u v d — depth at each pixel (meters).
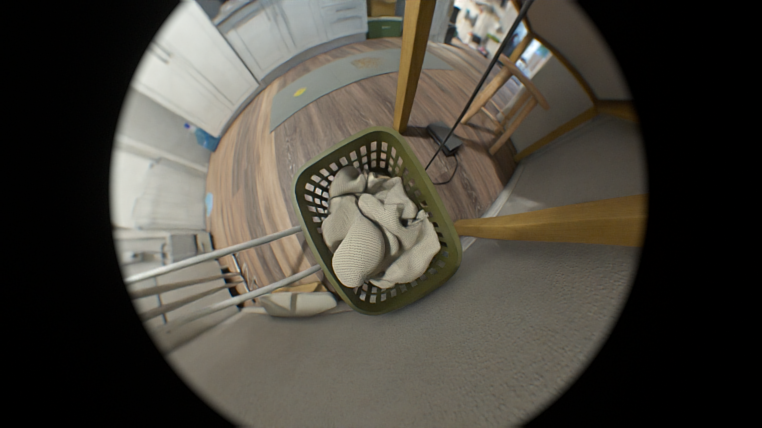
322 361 0.072
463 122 0.514
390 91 0.564
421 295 0.223
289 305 0.270
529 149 0.337
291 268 0.411
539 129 0.239
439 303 0.194
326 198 0.423
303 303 0.279
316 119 0.535
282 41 0.327
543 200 0.138
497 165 0.491
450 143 0.450
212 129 0.383
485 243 0.285
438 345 0.078
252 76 0.421
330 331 0.195
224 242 0.398
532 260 0.081
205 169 0.479
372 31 0.699
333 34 0.551
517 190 0.337
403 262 0.318
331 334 0.180
